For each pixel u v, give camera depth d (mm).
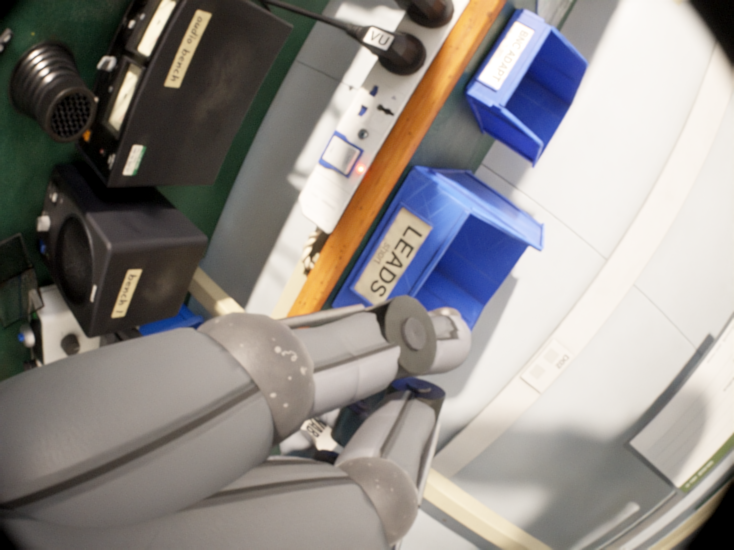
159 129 366
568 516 610
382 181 285
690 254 448
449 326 79
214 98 402
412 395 77
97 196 379
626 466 542
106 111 341
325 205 310
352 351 57
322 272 323
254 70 420
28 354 498
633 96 446
